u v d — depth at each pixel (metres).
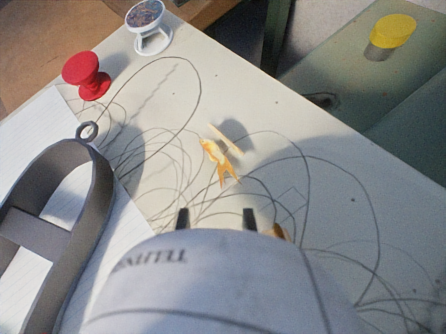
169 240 0.059
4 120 0.241
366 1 0.446
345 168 0.136
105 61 0.232
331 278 0.053
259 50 0.777
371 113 0.322
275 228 0.119
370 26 0.372
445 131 0.174
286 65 0.721
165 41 0.213
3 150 0.223
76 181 0.186
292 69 0.382
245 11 0.716
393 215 0.122
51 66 0.421
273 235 0.131
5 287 0.168
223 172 0.151
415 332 0.104
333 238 0.125
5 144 0.226
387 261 0.116
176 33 0.218
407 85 0.323
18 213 0.155
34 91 0.407
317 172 0.140
